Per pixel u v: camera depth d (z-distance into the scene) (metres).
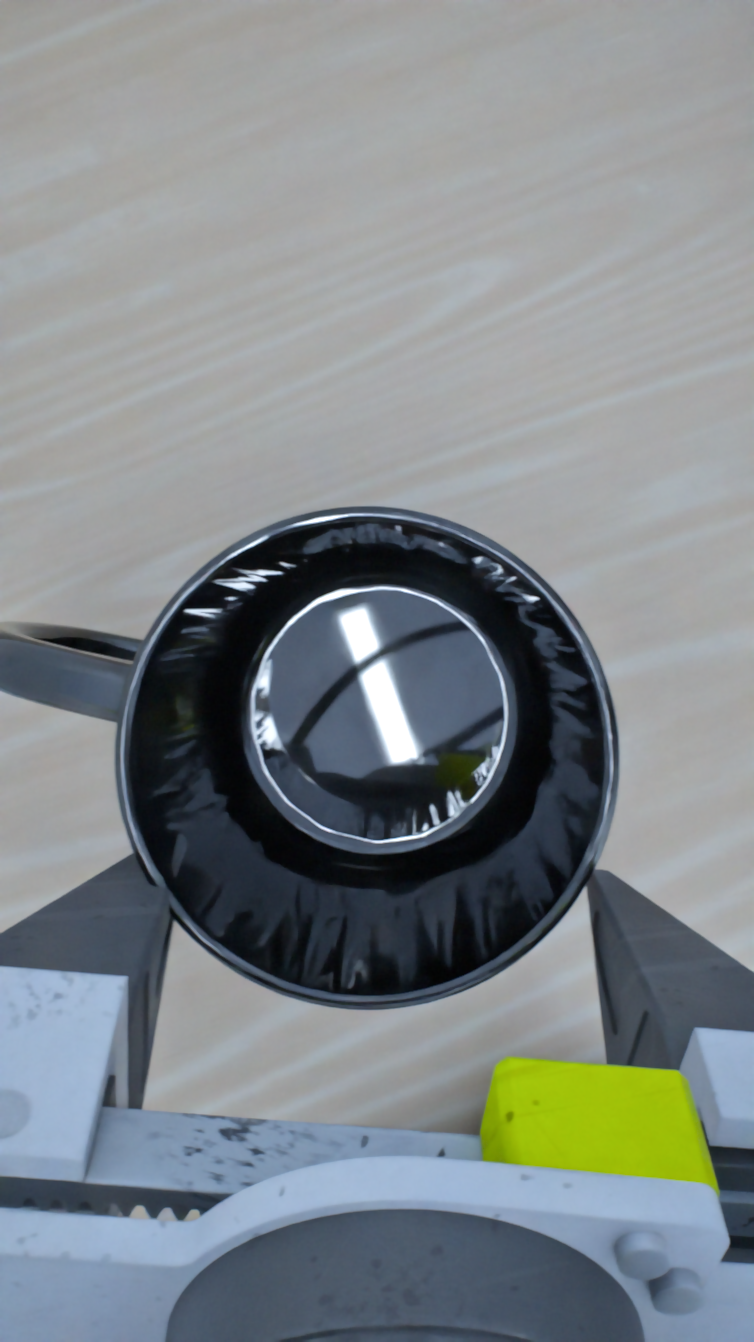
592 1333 0.115
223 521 0.295
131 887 0.194
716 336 0.289
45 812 0.299
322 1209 0.119
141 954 0.173
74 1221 0.128
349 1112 0.297
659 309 0.289
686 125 0.288
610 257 0.289
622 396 0.290
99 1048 0.143
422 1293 0.112
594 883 0.216
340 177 0.292
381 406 0.293
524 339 0.291
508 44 0.289
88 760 0.298
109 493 0.296
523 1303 0.113
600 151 0.289
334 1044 0.297
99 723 0.298
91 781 0.298
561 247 0.290
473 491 0.292
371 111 0.291
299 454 0.294
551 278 0.290
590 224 0.289
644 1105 0.132
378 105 0.291
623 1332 0.120
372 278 0.292
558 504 0.291
